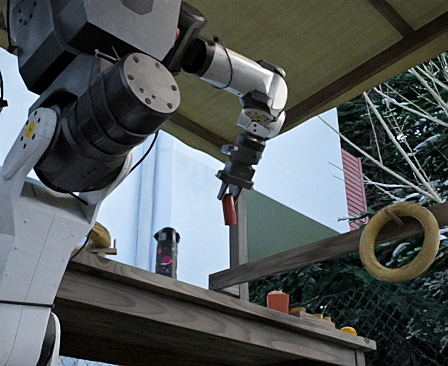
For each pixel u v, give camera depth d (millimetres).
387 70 2713
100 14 977
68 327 1885
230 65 1360
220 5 2343
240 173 1744
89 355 1972
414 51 2643
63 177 969
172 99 899
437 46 2569
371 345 2191
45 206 1001
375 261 2071
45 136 924
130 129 883
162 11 1075
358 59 2721
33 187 1040
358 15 2485
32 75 1044
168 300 1569
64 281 1351
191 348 2174
